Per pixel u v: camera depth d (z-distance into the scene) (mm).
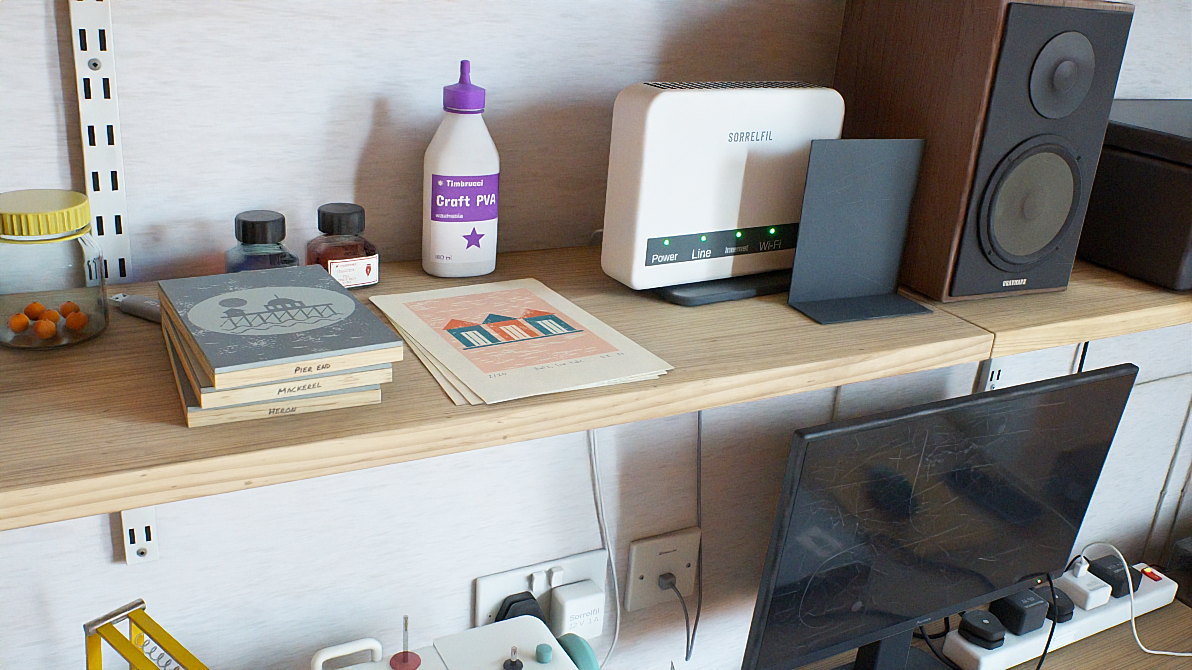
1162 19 1212
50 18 672
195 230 766
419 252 860
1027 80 780
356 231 753
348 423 566
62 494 487
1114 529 1586
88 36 676
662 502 1097
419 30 793
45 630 819
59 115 695
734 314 780
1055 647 1321
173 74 720
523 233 901
